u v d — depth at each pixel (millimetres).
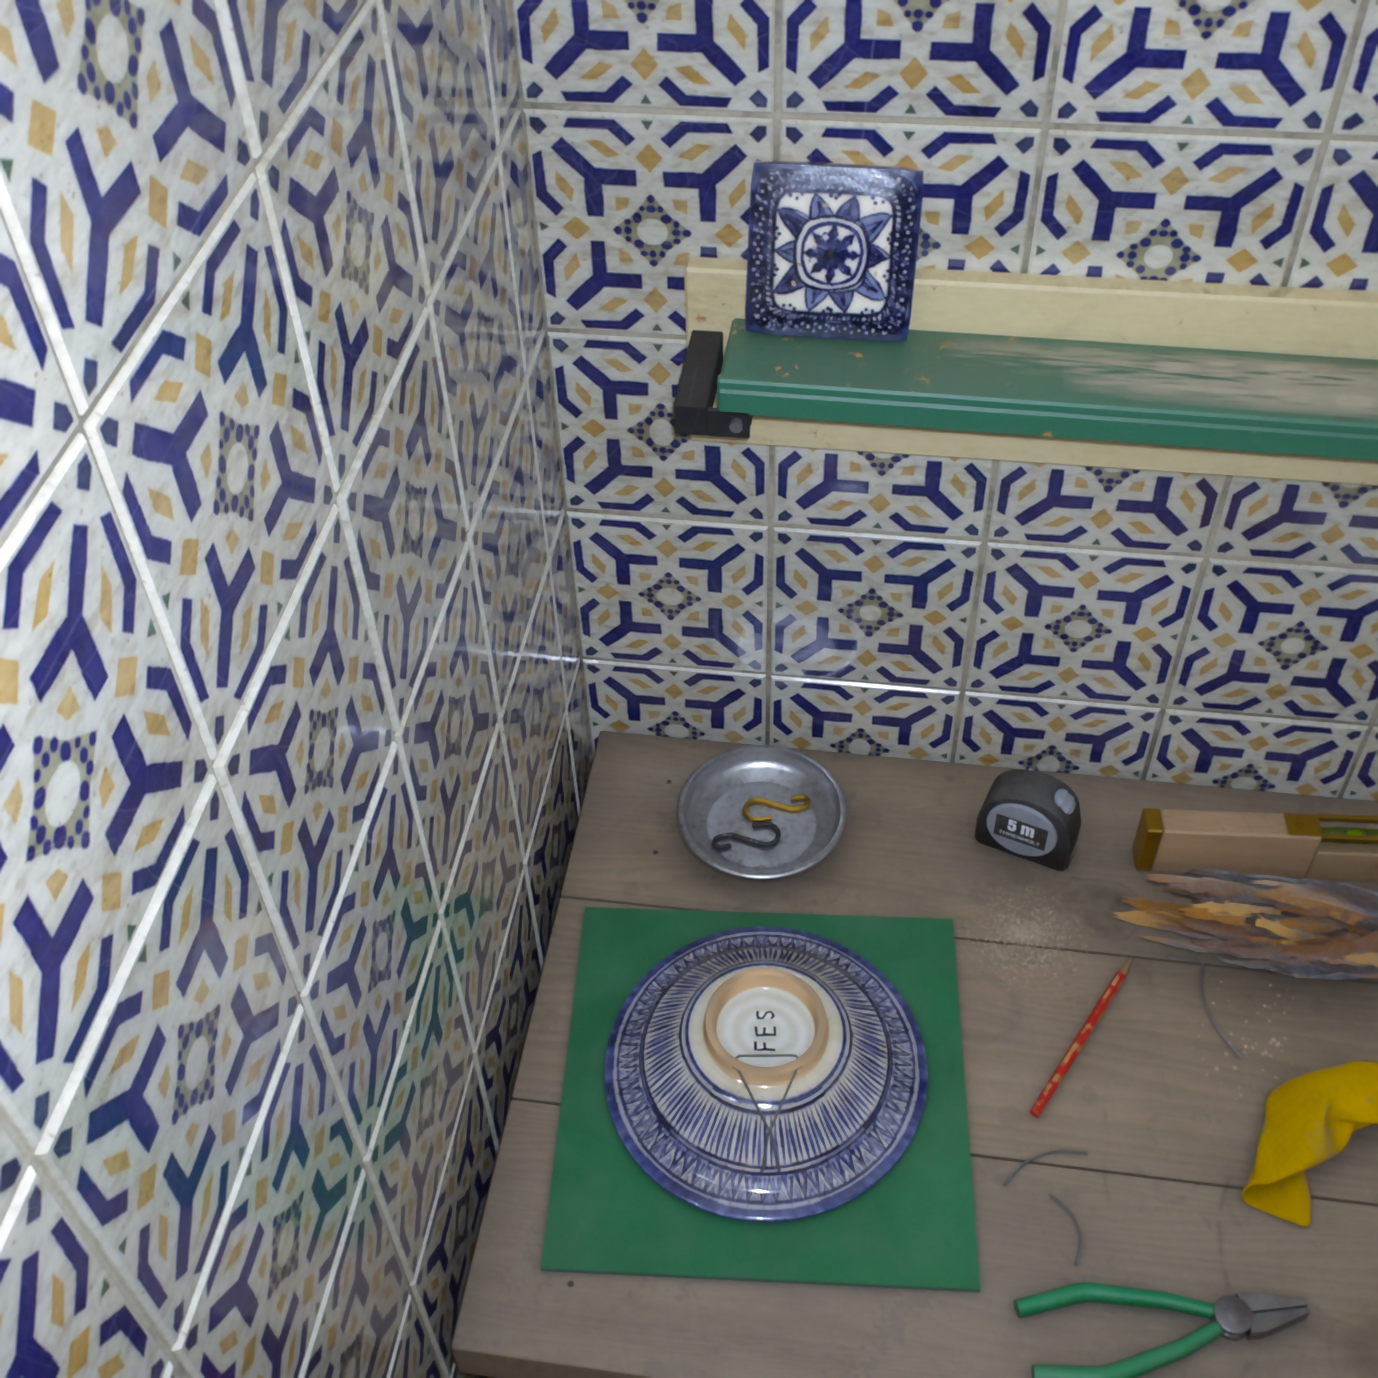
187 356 507
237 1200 610
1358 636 1089
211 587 540
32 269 414
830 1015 1017
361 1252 780
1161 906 1087
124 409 469
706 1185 979
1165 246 900
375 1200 797
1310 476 980
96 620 462
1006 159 877
